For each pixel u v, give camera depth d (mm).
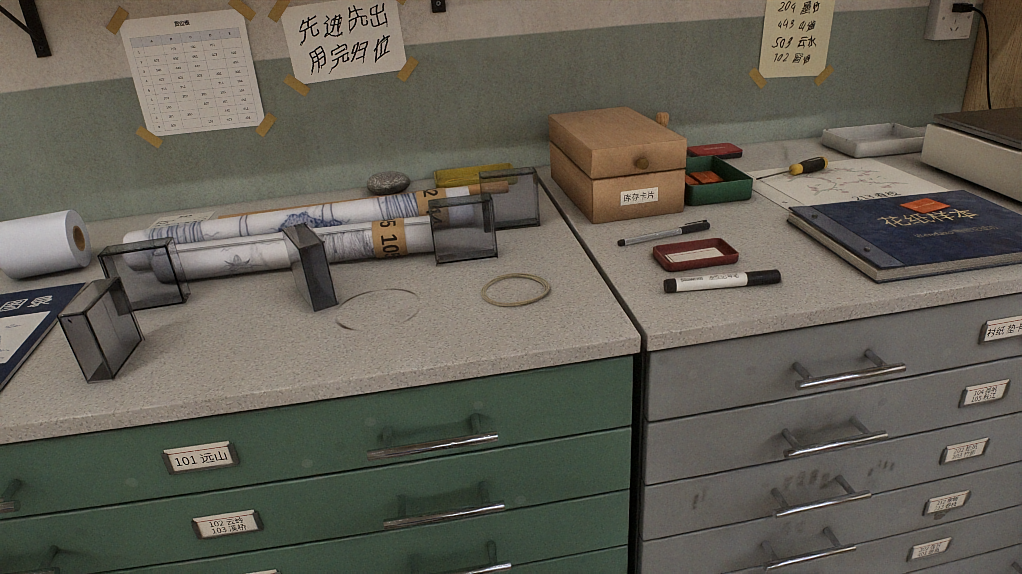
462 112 1210
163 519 705
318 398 662
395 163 1233
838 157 1207
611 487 791
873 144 1179
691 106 1276
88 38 1050
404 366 670
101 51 1062
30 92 1070
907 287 743
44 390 673
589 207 983
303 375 668
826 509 880
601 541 832
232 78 1114
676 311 732
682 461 791
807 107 1315
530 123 1240
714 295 759
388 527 704
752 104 1294
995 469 909
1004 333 785
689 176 1149
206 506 706
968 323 769
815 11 1224
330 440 693
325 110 1169
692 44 1221
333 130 1187
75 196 1161
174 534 717
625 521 823
